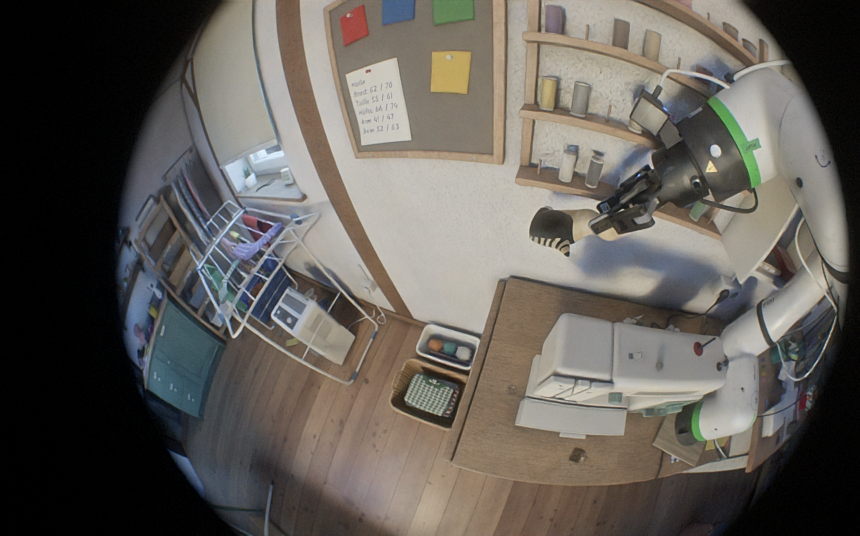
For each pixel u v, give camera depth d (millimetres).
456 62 295
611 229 281
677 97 219
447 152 447
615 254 538
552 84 259
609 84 262
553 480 338
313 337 880
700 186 143
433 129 414
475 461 383
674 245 446
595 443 386
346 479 713
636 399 355
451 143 432
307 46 263
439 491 748
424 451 902
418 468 833
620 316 607
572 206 478
